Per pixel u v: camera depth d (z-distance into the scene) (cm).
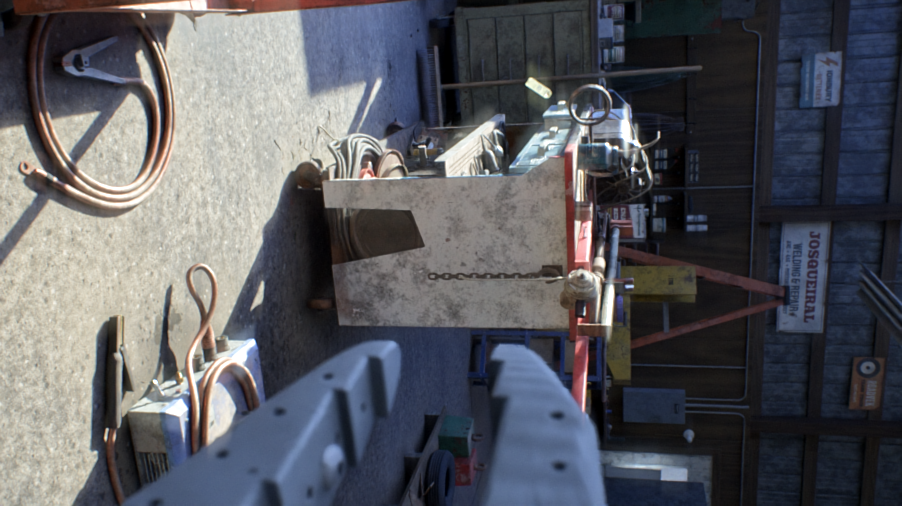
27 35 150.4
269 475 9.0
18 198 147.9
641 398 849.5
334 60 308.5
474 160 298.8
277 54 258.1
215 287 202.2
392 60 385.0
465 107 464.1
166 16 195.9
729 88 748.1
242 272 233.8
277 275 257.1
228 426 198.2
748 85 743.7
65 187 157.9
